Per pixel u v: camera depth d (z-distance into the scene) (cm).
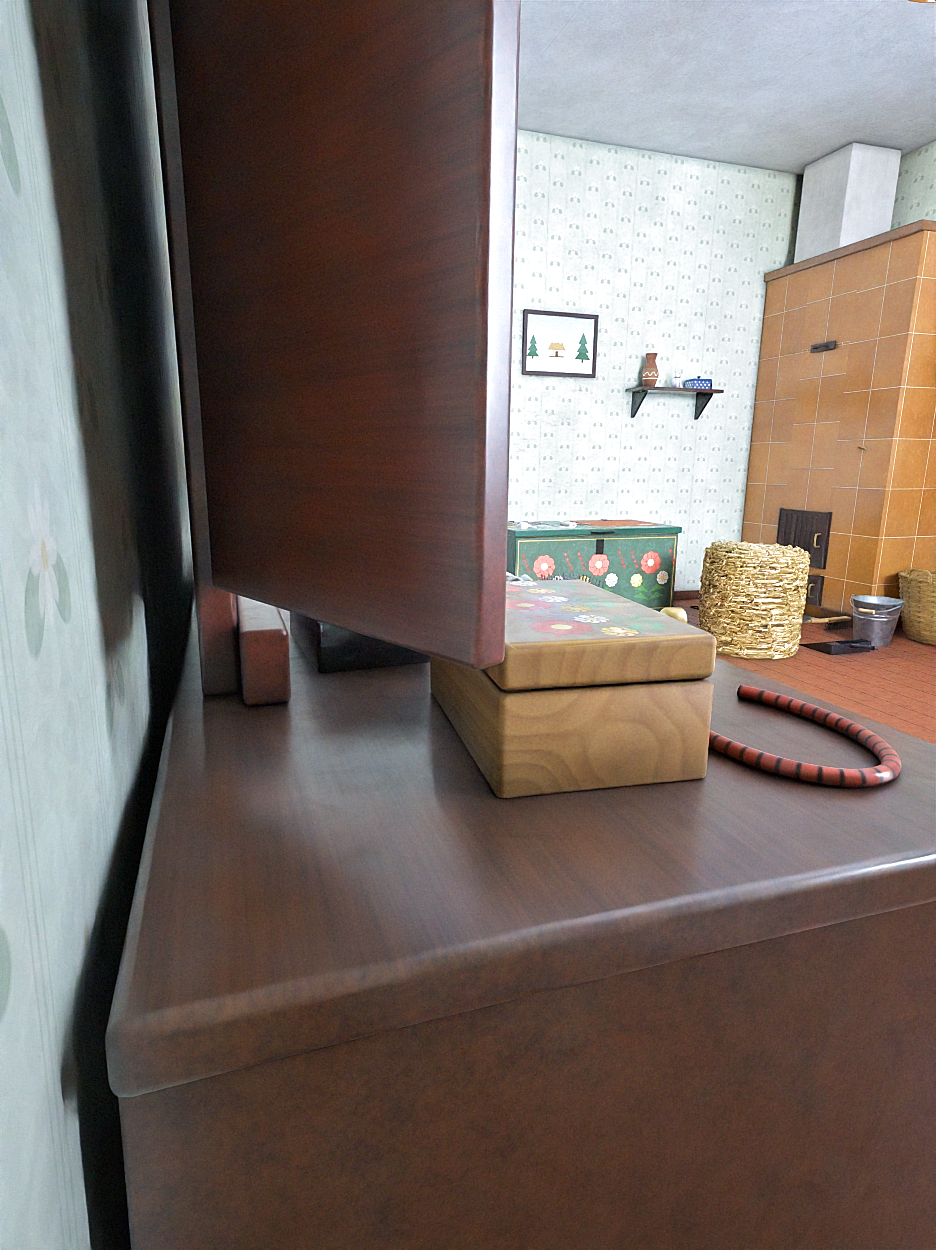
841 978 31.5
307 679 51.5
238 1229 24.3
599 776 34.5
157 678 52.9
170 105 40.2
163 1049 20.5
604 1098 28.5
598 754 34.2
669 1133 30.0
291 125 31.4
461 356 25.7
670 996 28.5
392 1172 25.9
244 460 39.0
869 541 382.7
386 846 29.4
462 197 24.7
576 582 48.7
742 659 329.0
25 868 18.1
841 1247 35.4
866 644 343.7
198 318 40.6
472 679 37.3
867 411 379.7
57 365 25.6
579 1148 28.6
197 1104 22.9
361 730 42.0
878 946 31.9
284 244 33.2
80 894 24.1
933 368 365.2
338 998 22.0
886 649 350.3
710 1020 29.5
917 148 401.1
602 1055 28.0
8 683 17.6
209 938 23.8
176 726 42.3
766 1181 32.6
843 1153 34.0
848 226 401.5
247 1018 21.2
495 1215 27.9
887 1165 35.3
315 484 34.1
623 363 423.9
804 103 350.9
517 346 401.3
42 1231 18.3
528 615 38.1
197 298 40.4
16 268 21.0
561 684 33.0
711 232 424.6
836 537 402.7
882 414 371.4
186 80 37.7
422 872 27.6
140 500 49.1
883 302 367.9
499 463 26.5
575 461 427.0
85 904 24.7
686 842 30.1
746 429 460.5
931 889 29.9
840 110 358.0
